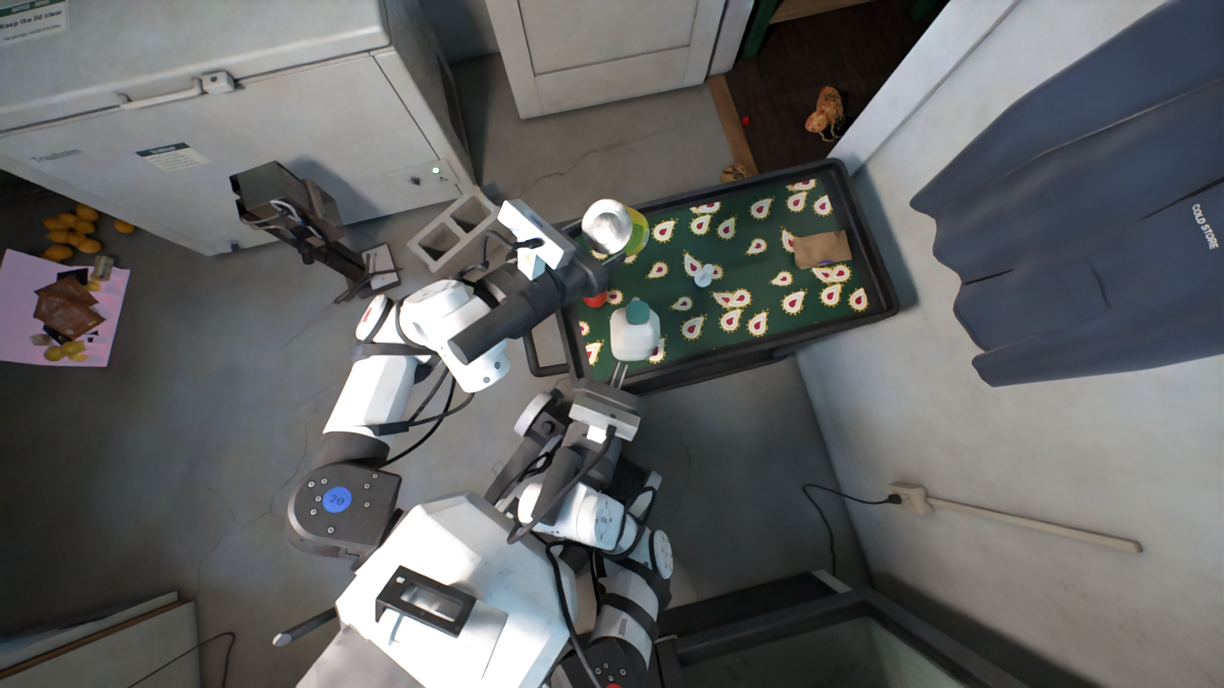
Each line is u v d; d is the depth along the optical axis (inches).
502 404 71.10
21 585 66.65
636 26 67.25
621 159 79.34
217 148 54.12
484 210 74.60
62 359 72.36
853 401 58.46
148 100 44.38
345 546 20.01
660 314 39.51
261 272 75.93
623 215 23.26
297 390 71.91
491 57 83.80
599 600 29.15
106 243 77.30
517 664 19.32
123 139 49.78
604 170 78.95
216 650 64.64
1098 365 25.53
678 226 41.16
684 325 39.28
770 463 68.87
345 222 75.22
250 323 74.19
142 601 62.31
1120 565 30.52
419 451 69.82
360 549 20.38
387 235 77.00
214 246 72.63
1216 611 25.89
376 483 21.73
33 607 66.04
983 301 32.24
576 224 24.28
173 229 66.21
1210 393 23.81
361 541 20.30
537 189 78.38
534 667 19.48
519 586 20.50
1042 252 27.99
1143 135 20.97
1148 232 22.22
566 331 39.18
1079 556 33.25
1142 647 30.43
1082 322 25.96
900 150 40.43
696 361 37.53
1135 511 28.78
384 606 15.53
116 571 66.88
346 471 21.20
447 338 18.26
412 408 71.14
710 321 39.34
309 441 70.31
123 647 55.74
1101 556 31.64
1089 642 34.16
